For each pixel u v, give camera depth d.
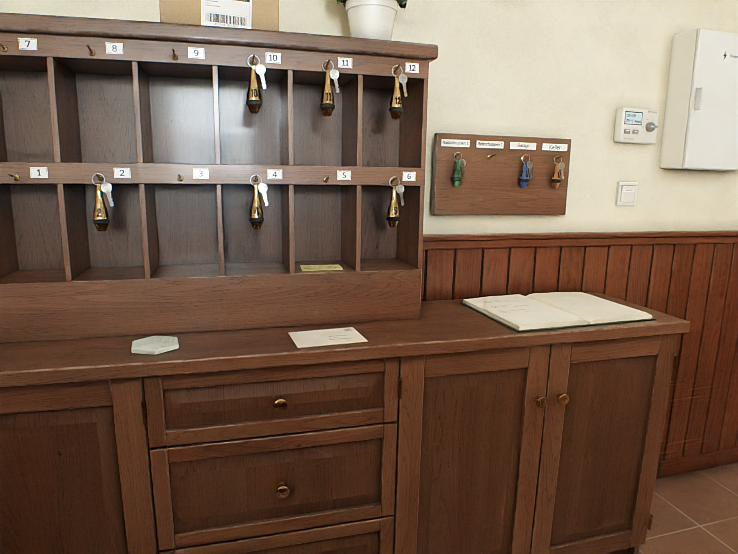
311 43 1.155
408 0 1.438
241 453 1.140
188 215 1.344
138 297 1.180
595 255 1.749
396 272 1.336
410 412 1.232
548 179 1.613
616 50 1.640
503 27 1.526
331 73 1.176
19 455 1.018
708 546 1.647
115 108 1.251
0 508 1.028
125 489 1.086
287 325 1.286
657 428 1.458
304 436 1.172
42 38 1.031
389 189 1.474
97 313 1.163
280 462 1.172
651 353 1.398
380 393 1.213
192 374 1.077
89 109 1.236
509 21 1.527
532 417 1.331
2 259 1.166
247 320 1.257
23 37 1.022
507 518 1.386
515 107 1.586
